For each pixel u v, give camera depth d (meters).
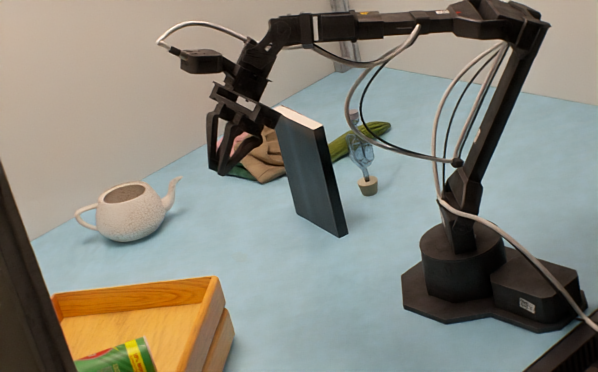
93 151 2.431
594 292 1.820
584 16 2.295
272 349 1.868
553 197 2.095
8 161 2.310
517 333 1.770
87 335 1.880
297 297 1.986
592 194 2.076
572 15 2.315
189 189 2.431
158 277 2.142
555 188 2.121
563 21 2.338
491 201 2.129
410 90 2.632
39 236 2.387
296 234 2.173
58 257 2.292
